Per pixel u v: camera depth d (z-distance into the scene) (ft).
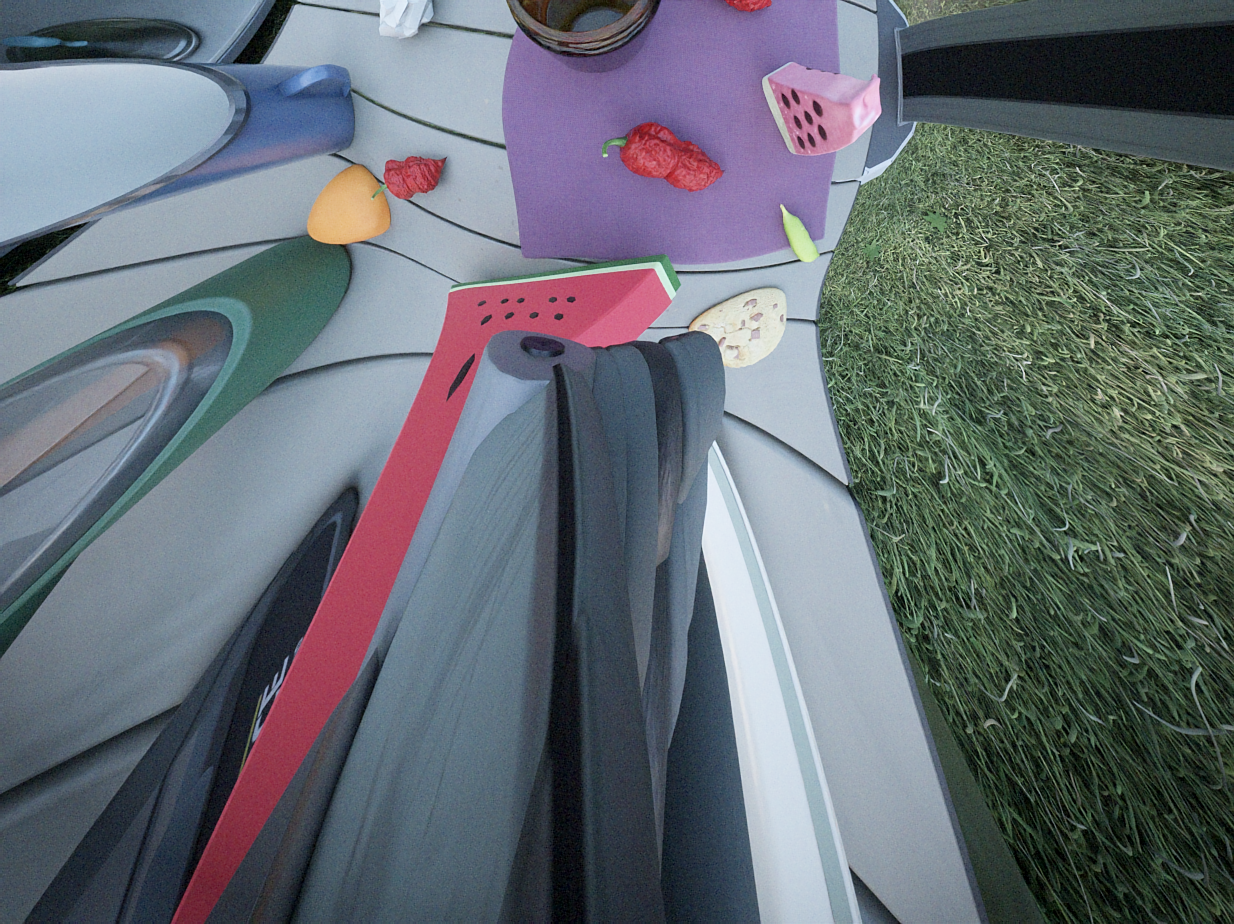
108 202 0.441
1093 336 2.701
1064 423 2.620
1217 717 2.492
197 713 0.530
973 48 1.540
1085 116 1.346
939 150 2.930
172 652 0.592
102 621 0.600
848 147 0.729
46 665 0.599
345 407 0.614
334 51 0.746
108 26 2.582
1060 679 2.430
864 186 2.879
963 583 2.467
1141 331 2.735
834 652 0.589
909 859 0.578
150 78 0.533
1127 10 1.292
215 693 0.529
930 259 2.740
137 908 0.503
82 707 0.592
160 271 0.660
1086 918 2.370
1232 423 2.679
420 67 0.746
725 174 0.720
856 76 0.756
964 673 2.426
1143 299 2.752
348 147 0.702
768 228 0.699
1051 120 1.392
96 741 0.589
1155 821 2.429
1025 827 2.339
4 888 0.581
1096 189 2.878
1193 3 1.241
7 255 2.720
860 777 0.581
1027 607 2.462
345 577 0.255
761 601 0.541
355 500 0.593
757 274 0.678
